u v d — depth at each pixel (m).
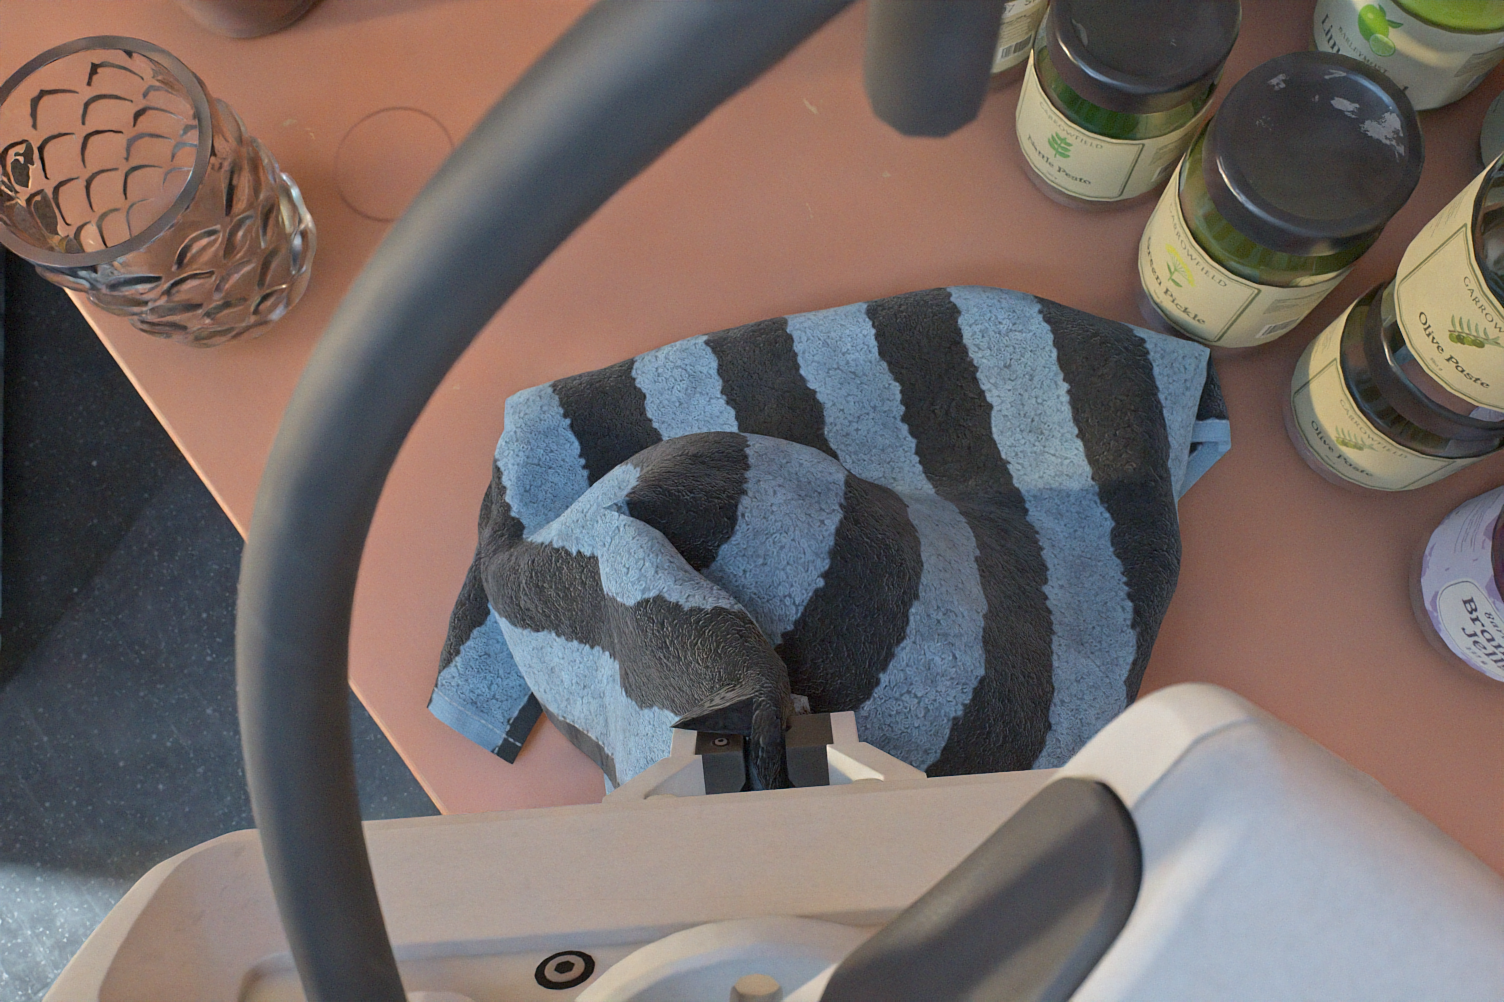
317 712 0.088
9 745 1.419
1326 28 0.439
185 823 1.385
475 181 0.062
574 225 0.065
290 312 0.474
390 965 0.102
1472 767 0.408
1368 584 0.423
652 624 0.283
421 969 0.174
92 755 1.409
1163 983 0.077
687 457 0.323
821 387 0.426
